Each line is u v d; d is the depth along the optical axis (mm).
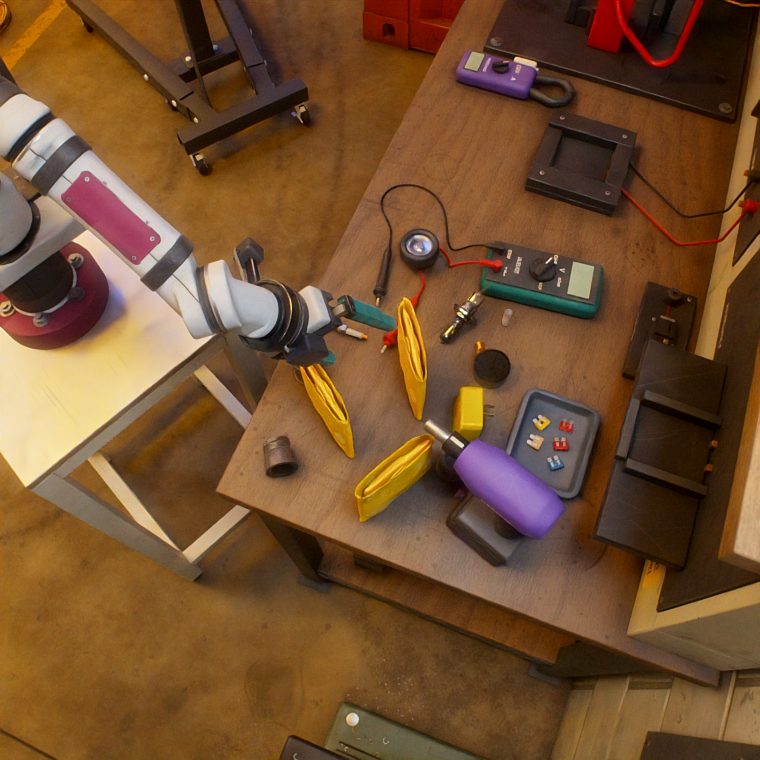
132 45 2351
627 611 874
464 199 1140
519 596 885
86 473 1881
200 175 2290
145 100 2439
